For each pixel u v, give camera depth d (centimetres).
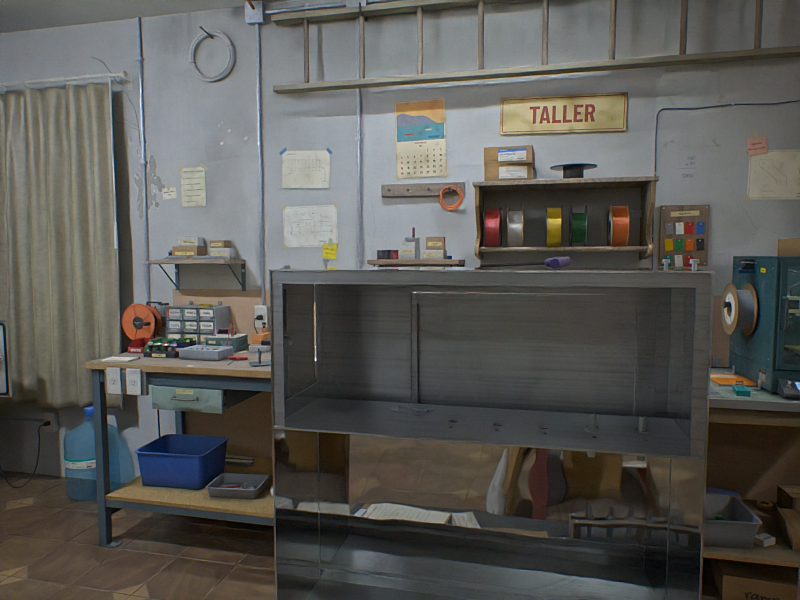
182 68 301.2
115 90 311.4
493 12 263.0
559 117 259.1
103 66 312.0
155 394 245.4
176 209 308.4
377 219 283.1
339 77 282.1
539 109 260.9
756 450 251.5
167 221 310.2
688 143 248.5
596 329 97.2
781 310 196.9
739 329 232.0
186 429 317.3
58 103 311.7
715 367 249.5
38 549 254.8
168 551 252.8
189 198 305.8
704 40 244.0
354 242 286.7
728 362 251.4
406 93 275.0
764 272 207.5
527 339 99.9
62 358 319.6
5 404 330.3
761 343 209.3
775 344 199.1
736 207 246.1
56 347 317.6
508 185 245.9
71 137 306.4
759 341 211.2
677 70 247.3
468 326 102.2
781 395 200.8
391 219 281.5
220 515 242.7
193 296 310.0
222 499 250.8
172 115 304.6
